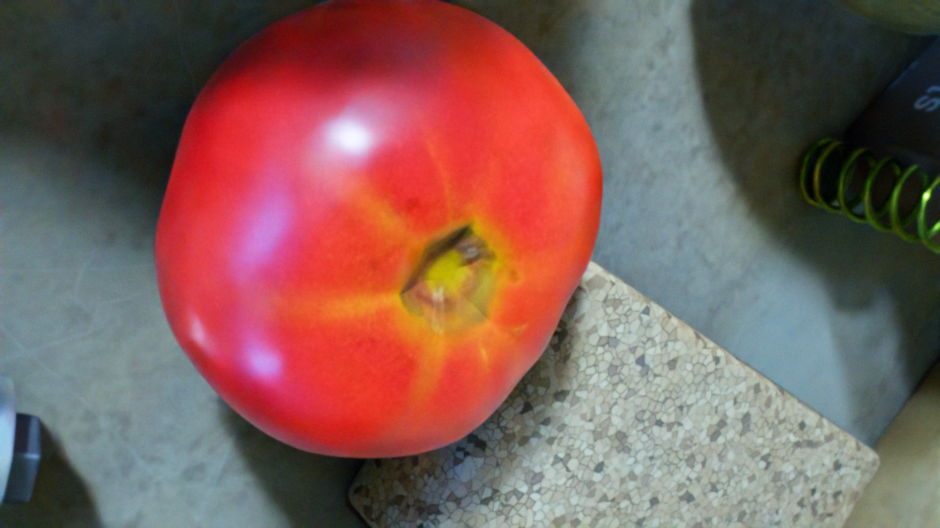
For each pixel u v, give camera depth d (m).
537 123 0.141
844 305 0.272
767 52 0.232
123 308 0.179
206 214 0.137
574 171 0.146
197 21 0.170
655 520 0.217
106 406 0.183
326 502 0.212
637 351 0.199
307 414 0.139
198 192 0.139
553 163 0.142
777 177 0.245
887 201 0.241
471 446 0.190
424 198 0.134
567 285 0.151
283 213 0.132
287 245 0.132
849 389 0.284
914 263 0.281
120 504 0.190
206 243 0.136
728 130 0.233
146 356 0.184
